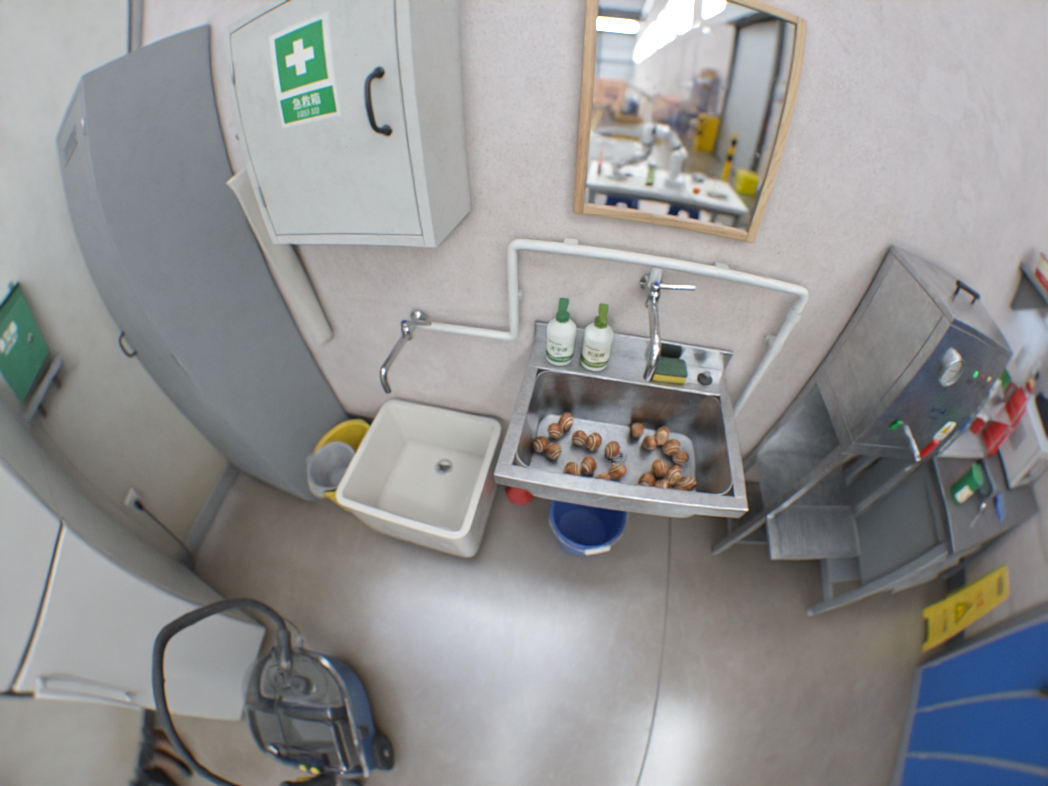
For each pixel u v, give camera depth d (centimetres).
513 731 83.9
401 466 146.5
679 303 84.6
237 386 95.8
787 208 61.0
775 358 89.2
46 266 31.5
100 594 26.4
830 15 28.2
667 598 119.3
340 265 97.0
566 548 130.5
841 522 90.5
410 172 53.8
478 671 100.4
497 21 47.4
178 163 55.7
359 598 116.1
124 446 80.5
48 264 32.5
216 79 53.6
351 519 140.1
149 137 41.9
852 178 51.0
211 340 83.2
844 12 25.6
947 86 20.7
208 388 83.7
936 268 52.1
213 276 79.9
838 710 64.0
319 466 132.3
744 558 128.1
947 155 33.8
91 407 63.5
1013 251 32.3
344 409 161.4
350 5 32.6
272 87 42.7
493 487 136.3
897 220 52.1
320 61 39.7
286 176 56.7
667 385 90.9
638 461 95.2
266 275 101.6
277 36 35.0
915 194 45.7
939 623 62.8
